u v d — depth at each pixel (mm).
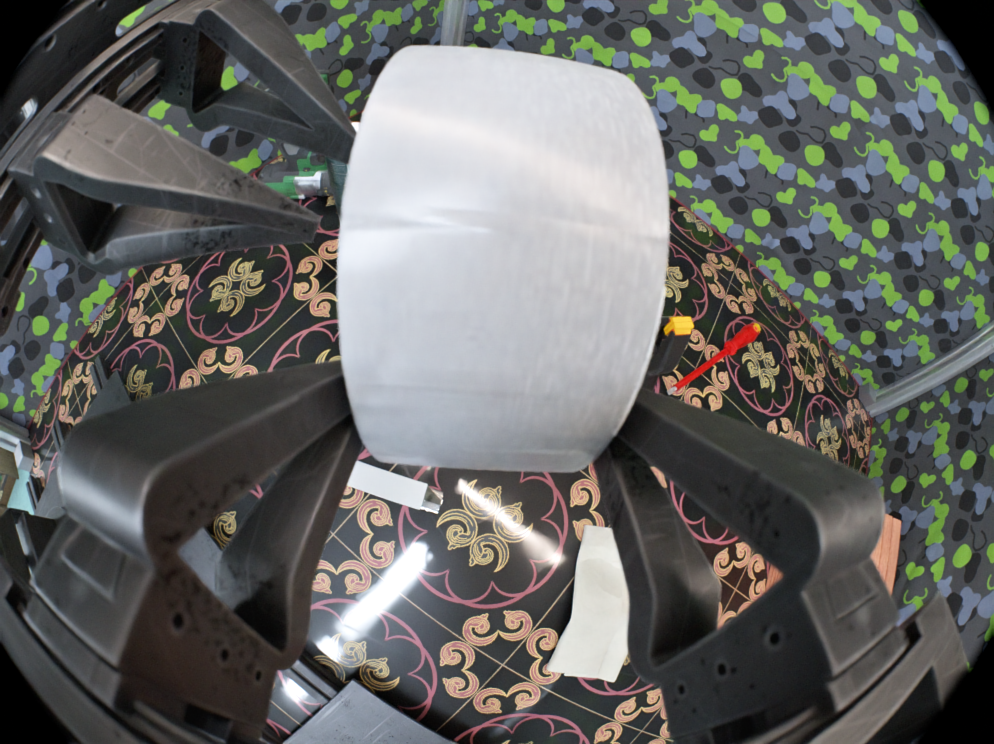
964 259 209
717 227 632
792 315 598
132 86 51
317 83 77
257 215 69
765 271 615
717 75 399
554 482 409
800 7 192
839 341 563
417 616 331
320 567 334
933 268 286
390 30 503
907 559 260
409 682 297
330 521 67
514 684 311
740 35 311
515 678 314
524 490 401
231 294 437
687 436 52
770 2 223
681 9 336
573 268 52
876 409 530
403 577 346
